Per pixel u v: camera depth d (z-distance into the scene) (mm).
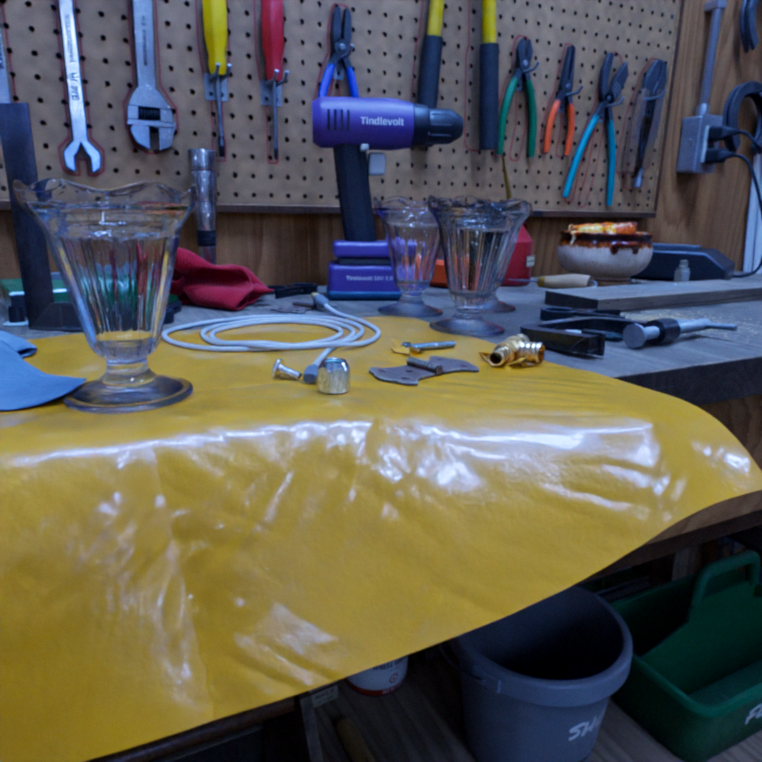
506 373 452
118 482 299
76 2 723
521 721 857
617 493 326
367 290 800
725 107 1243
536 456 343
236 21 803
